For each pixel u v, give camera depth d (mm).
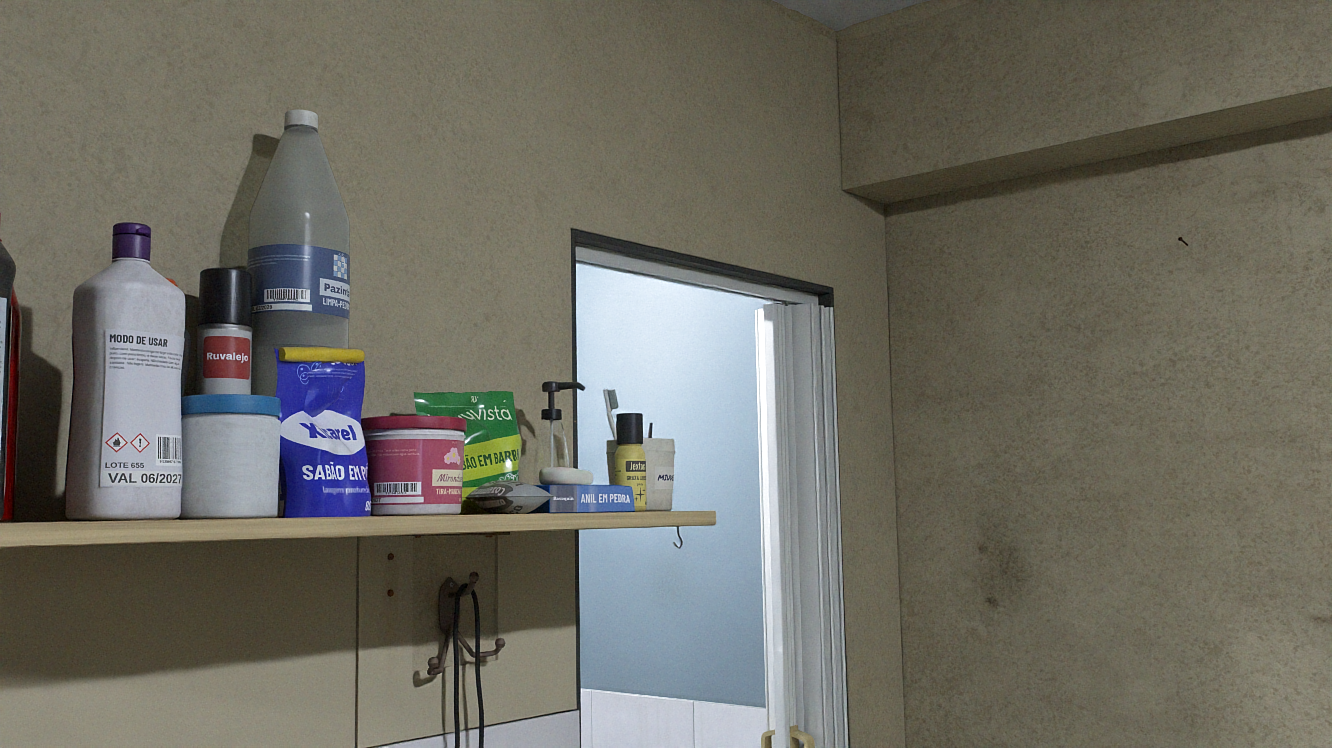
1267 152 2127
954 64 2340
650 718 2745
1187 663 2149
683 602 2718
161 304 1155
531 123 1840
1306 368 2063
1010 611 2364
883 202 2590
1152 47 2099
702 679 2669
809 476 2311
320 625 1489
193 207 1420
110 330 1121
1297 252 2085
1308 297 2069
